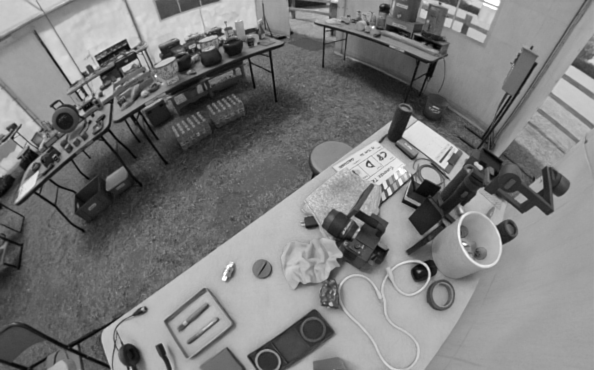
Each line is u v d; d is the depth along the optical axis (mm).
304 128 2089
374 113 2222
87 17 1878
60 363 304
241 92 2561
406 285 556
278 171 1766
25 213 1436
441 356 472
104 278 1147
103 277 1148
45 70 1796
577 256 241
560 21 753
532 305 296
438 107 2010
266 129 2096
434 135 953
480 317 467
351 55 3200
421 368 397
